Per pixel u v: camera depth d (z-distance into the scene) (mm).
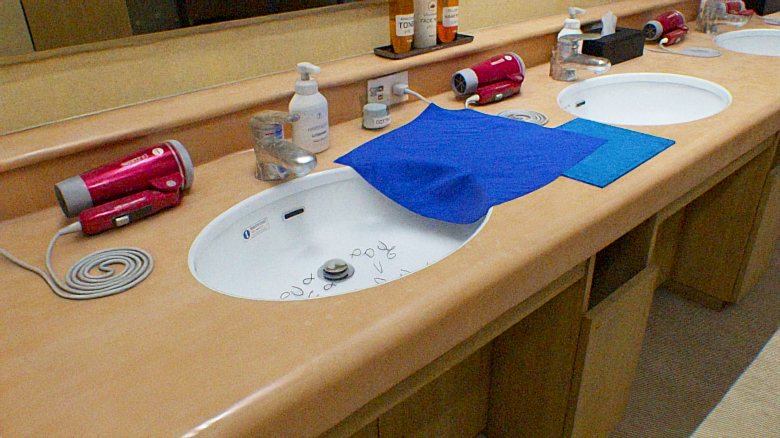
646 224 1142
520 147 1112
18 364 615
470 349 834
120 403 563
